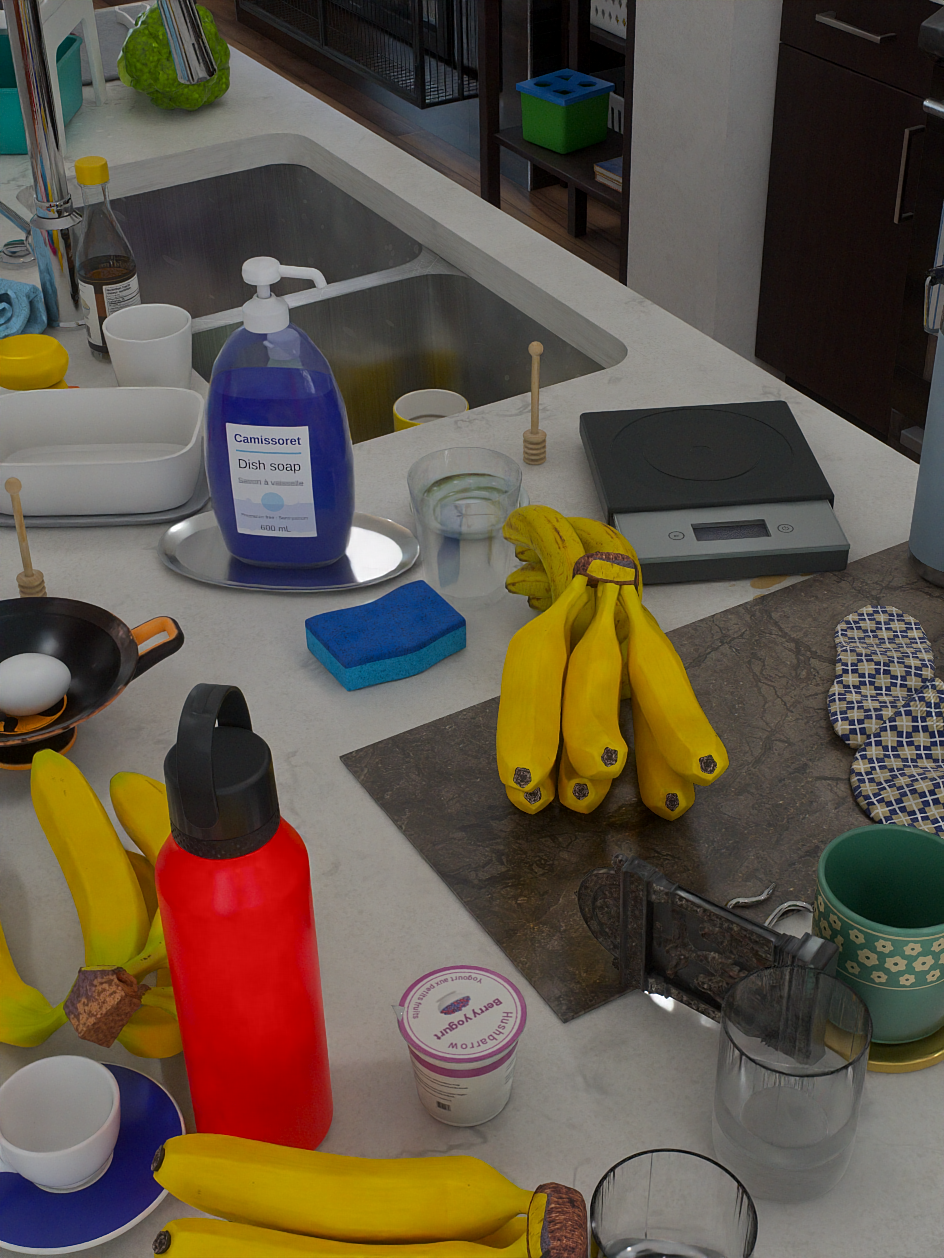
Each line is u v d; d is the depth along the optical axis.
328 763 1.185
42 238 1.692
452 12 4.546
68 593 1.360
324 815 1.142
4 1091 0.891
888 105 2.937
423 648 1.255
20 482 1.288
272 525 1.347
